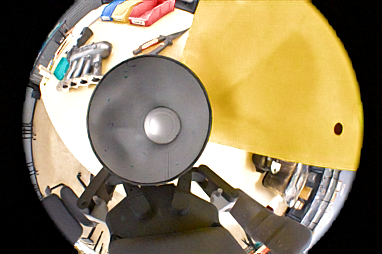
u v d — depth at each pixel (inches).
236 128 5.42
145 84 4.45
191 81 3.19
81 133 7.60
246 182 12.42
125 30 8.89
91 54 6.16
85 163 7.53
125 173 2.57
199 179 4.35
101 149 2.43
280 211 63.07
